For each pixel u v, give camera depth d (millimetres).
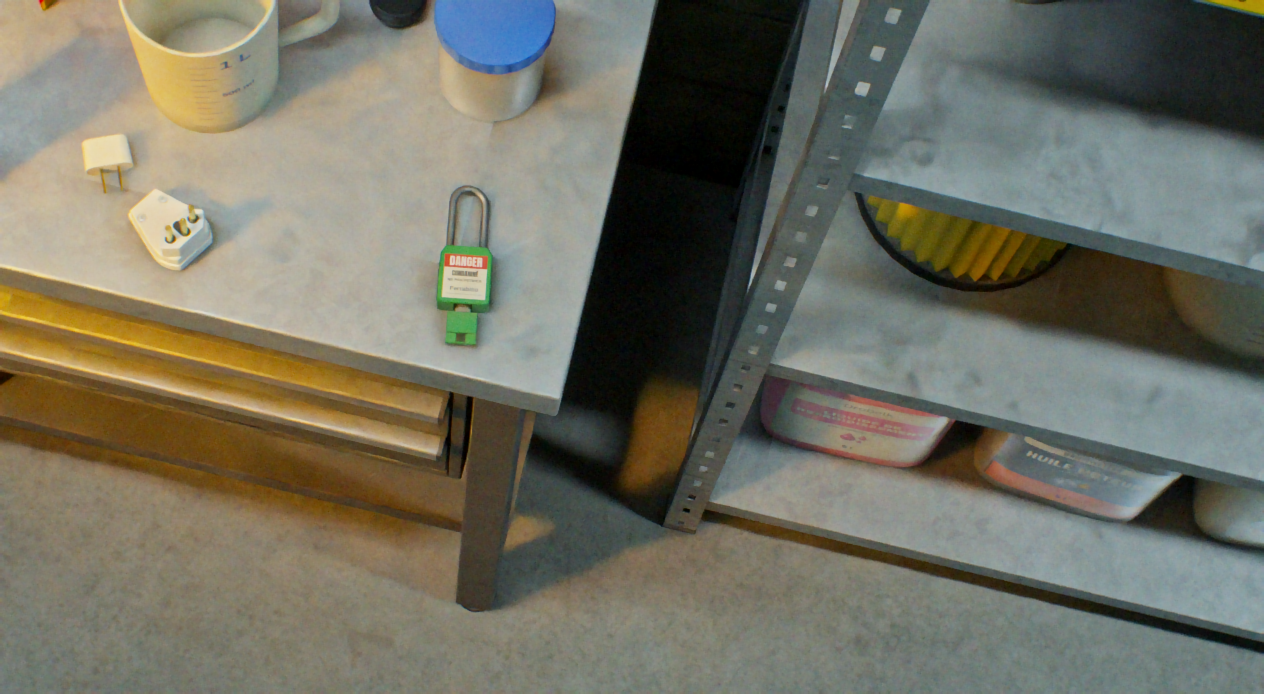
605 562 2489
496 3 1642
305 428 1945
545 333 1667
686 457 2338
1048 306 2041
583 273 1686
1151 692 2494
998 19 1679
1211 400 2023
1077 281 2052
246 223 1676
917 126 1642
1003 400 2005
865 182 1634
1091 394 2015
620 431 2543
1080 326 2037
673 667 2455
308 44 1731
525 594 2468
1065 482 2349
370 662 2427
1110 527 2429
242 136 1699
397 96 1723
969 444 2447
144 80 1708
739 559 2504
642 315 2594
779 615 2486
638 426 2547
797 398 2295
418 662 2432
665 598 2481
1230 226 1637
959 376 2009
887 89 1496
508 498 2053
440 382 1670
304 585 2450
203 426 2335
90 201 1670
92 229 1663
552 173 1712
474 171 1707
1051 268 2054
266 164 1693
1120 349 2032
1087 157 1645
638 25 1762
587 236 1697
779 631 2480
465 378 1651
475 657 2439
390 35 1740
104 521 2454
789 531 2520
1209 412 2019
